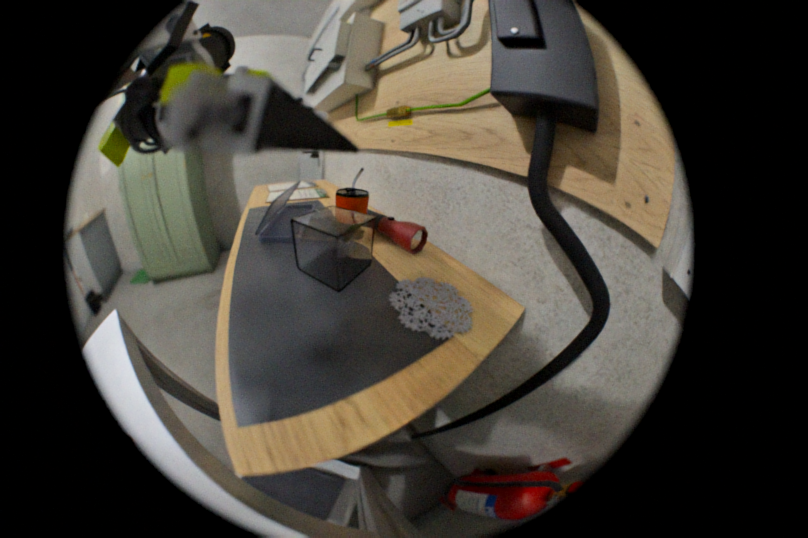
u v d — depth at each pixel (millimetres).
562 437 90
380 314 193
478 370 296
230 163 1324
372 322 182
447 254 329
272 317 167
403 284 238
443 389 120
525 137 159
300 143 85
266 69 1014
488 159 214
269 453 56
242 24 449
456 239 316
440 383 126
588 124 73
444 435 403
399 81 310
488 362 275
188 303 928
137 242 674
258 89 51
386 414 101
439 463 401
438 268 285
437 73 229
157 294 846
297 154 1629
